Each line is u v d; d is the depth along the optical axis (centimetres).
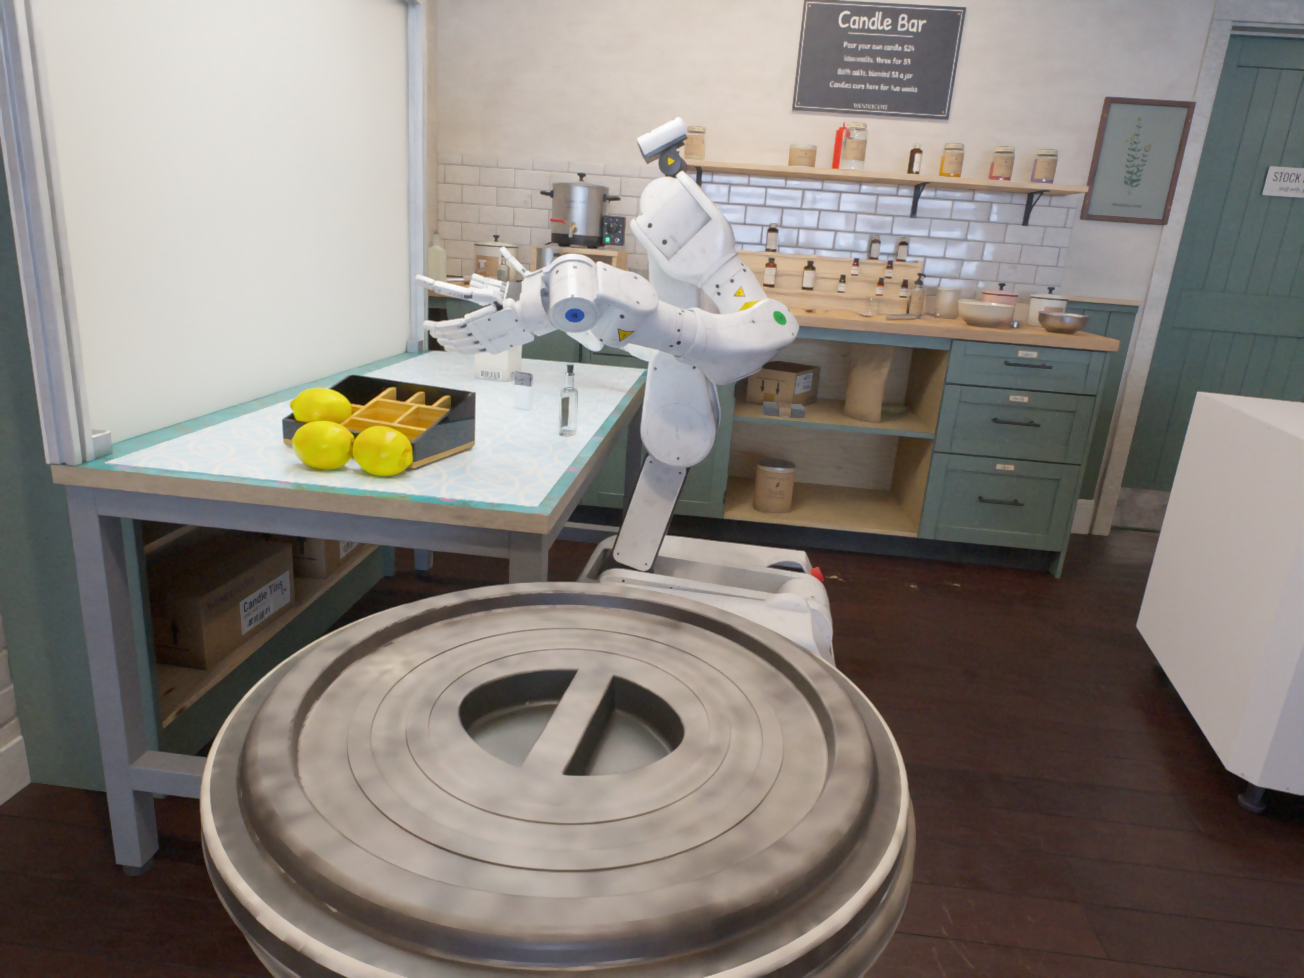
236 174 157.9
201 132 146.7
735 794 58.8
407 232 241.4
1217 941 145.4
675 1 325.6
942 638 254.6
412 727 63.6
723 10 324.9
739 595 180.9
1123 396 349.9
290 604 206.7
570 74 336.5
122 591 130.1
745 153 338.5
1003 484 304.5
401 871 47.4
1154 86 318.3
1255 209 336.4
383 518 118.6
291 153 176.1
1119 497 372.7
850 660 236.4
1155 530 375.4
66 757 160.0
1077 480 301.0
